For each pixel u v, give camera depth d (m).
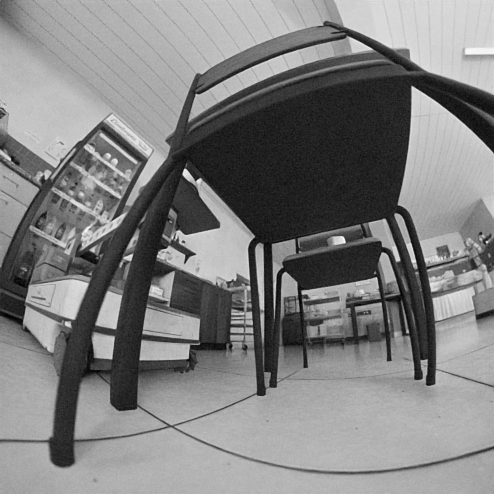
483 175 1.890
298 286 0.972
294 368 0.835
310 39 0.220
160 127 2.211
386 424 0.158
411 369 0.400
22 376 0.137
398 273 0.469
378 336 2.484
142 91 1.655
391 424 0.152
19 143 0.741
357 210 0.370
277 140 0.241
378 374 0.461
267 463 0.127
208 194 3.587
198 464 0.118
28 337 0.386
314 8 0.757
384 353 0.920
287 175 0.301
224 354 1.720
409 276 0.614
